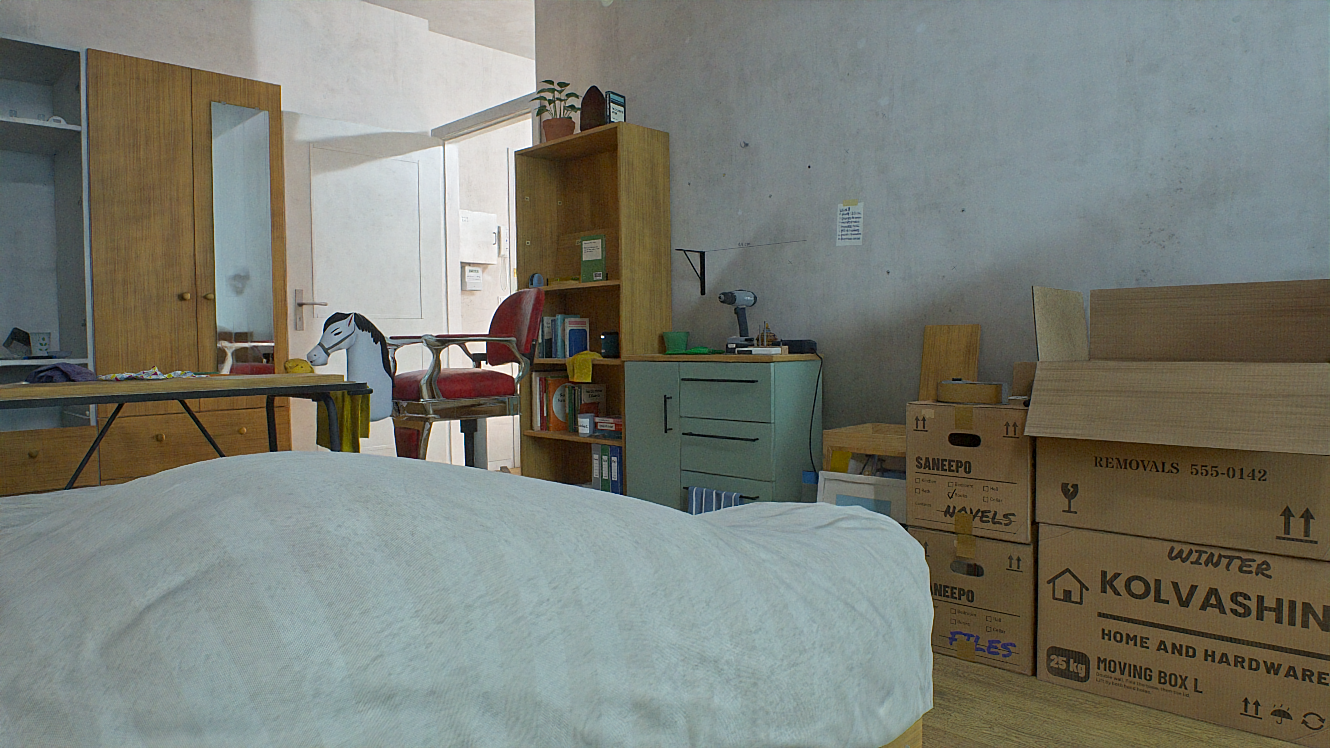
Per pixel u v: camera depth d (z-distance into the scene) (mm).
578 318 3765
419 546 553
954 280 2684
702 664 653
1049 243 2471
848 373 2973
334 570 507
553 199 3964
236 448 3560
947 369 2660
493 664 538
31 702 446
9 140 3255
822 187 3020
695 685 644
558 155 3843
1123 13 2301
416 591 524
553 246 3968
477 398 2955
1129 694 1843
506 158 5461
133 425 3273
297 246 4196
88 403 1669
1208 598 1730
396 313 4598
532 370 3871
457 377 2949
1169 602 1783
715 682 656
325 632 476
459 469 711
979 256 2623
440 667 511
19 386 1665
